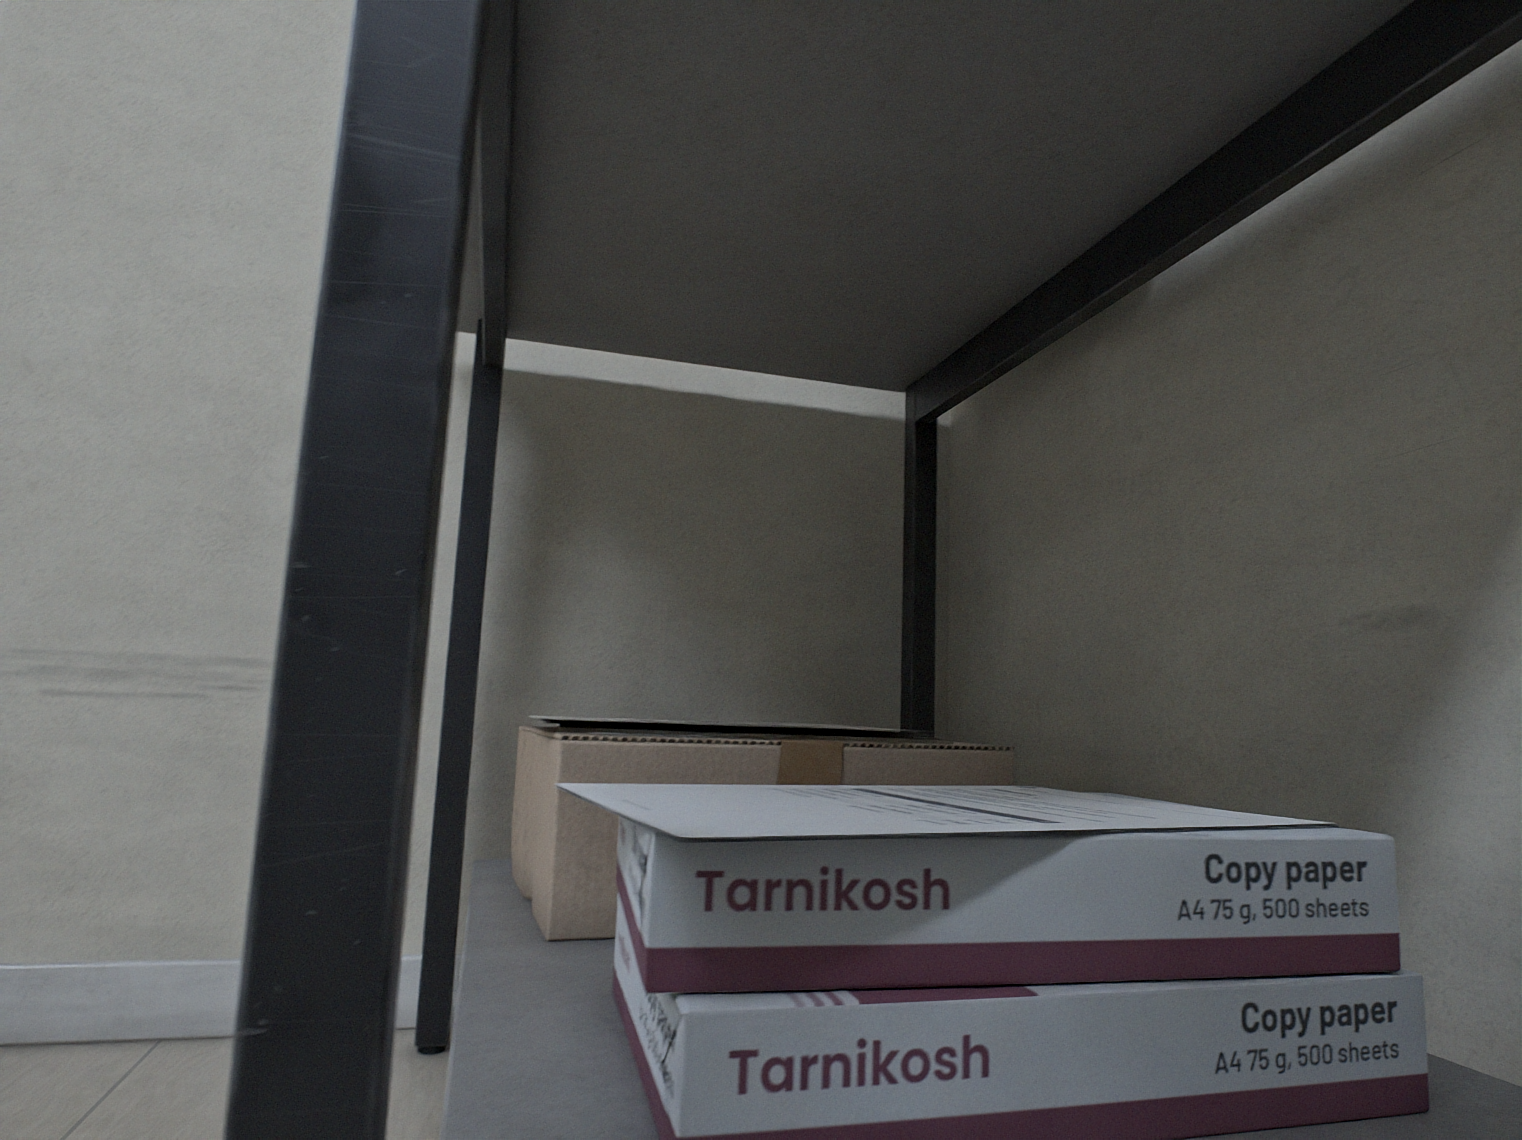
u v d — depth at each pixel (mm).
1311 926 368
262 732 948
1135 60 564
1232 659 718
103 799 900
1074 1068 332
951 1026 323
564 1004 474
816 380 1127
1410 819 567
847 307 923
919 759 708
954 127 636
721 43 563
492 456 962
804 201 735
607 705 1049
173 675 932
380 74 231
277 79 1040
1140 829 365
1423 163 592
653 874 319
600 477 1082
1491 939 515
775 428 1151
